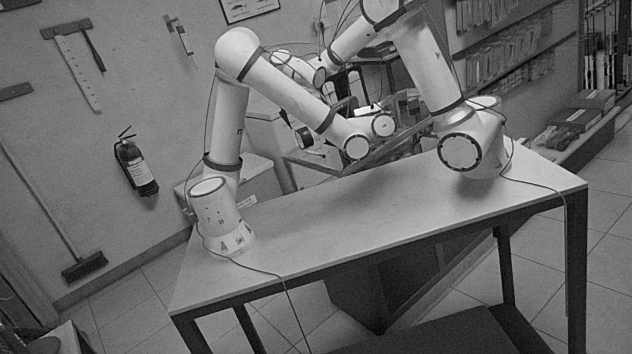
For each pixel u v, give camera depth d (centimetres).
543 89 274.8
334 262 104.1
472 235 219.6
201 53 317.0
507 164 113.7
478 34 220.1
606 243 213.1
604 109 279.5
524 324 166.3
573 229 110.7
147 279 302.6
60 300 292.7
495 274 214.3
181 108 316.4
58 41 256.5
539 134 284.4
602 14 464.0
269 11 342.3
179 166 324.6
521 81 256.1
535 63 252.1
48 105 265.5
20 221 269.2
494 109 111.2
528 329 163.8
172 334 241.1
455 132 102.4
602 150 291.2
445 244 205.8
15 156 260.6
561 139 255.8
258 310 239.2
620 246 208.8
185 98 316.7
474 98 119.5
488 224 105.8
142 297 283.4
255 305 243.8
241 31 105.5
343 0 386.6
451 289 213.4
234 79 111.8
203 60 319.1
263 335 220.4
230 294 104.0
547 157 255.3
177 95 312.6
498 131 114.4
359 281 185.6
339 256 104.7
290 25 358.4
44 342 128.0
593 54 314.5
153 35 294.1
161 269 309.5
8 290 264.3
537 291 197.6
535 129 279.5
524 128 270.3
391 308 189.7
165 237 329.6
